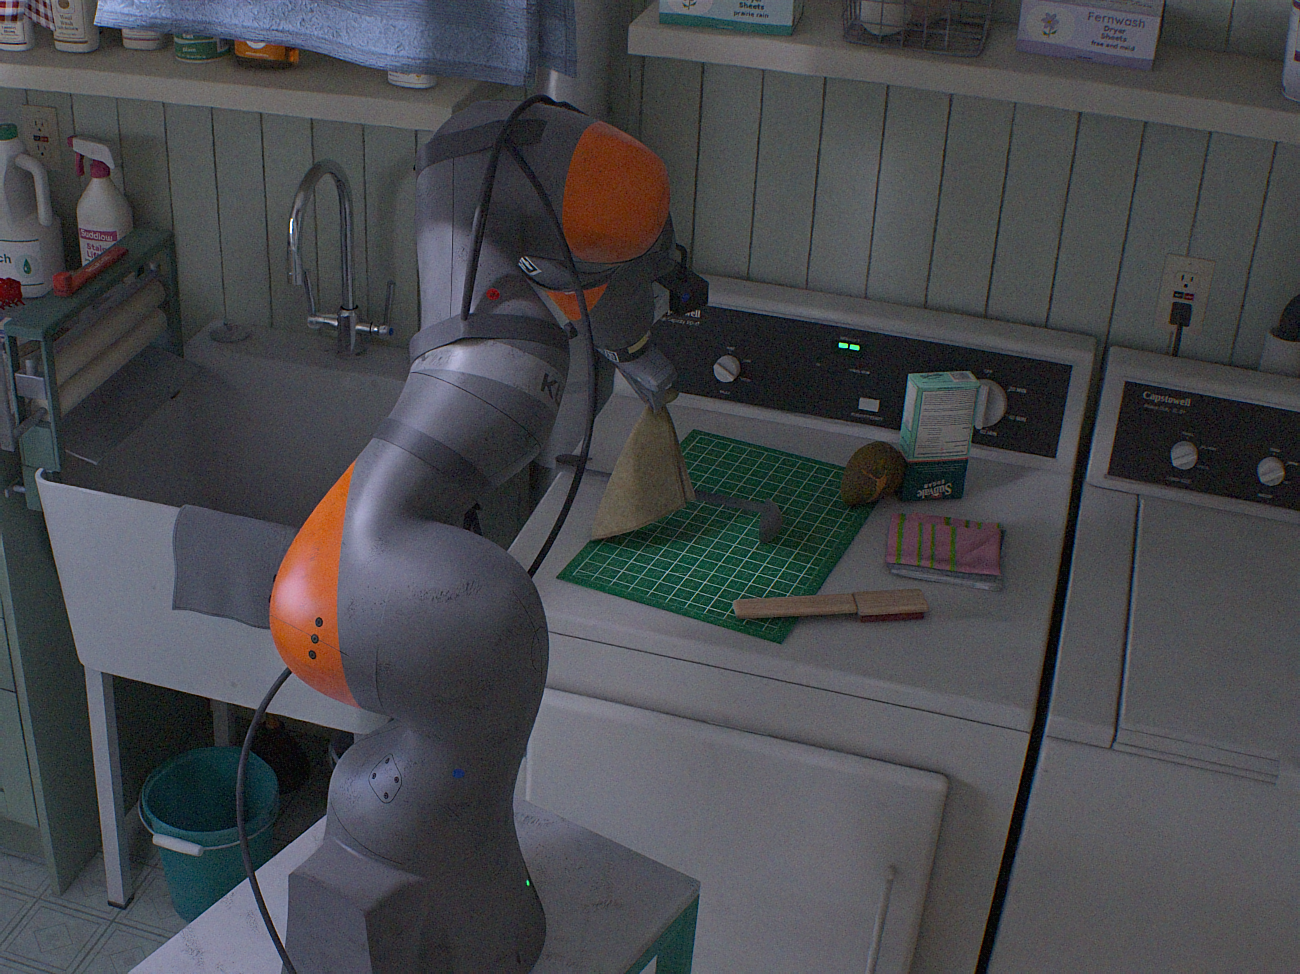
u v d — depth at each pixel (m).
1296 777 1.874
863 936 2.223
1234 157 2.294
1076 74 2.123
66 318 2.554
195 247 3.018
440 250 1.572
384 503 1.516
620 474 2.261
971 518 2.367
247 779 3.085
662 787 2.224
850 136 2.494
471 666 1.469
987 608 2.185
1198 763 1.954
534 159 1.560
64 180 3.049
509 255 1.575
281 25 1.450
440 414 1.523
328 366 2.904
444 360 1.536
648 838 2.275
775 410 2.595
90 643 2.754
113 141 2.971
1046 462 2.472
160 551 2.585
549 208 1.549
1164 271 2.407
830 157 2.521
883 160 2.493
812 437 2.562
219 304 3.059
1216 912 2.042
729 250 2.655
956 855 2.147
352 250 2.836
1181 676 2.033
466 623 1.462
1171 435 2.372
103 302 2.945
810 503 2.400
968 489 2.432
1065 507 2.389
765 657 2.110
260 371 2.947
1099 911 2.107
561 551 2.313
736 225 2.631
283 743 3.334
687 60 2.286
